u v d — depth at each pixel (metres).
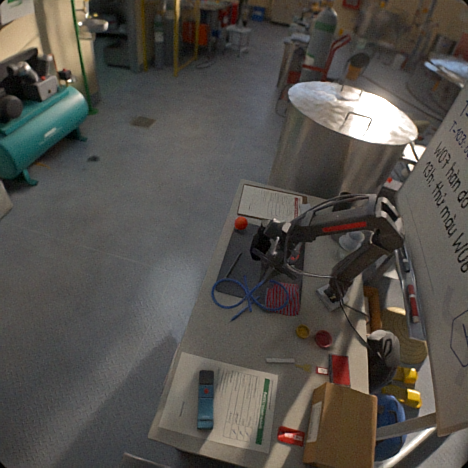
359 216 0.724
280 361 0.840
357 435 0.639
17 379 1.306
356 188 1.503
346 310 0.992
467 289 0.622
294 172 1.594
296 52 5.326
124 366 1.447
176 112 3.397
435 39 7.407
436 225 0.815
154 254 1.956
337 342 0.907
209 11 4.364
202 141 3.018
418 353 1.641
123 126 3.041
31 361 1.380
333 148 1.364
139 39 3.864
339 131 1.288
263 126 3.424
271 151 3.057
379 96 4.848
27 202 2.126
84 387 1.345
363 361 0.871
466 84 0.774
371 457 0.605
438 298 0.722
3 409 1.193
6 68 1.818
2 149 1.862
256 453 0.673
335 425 0.652
